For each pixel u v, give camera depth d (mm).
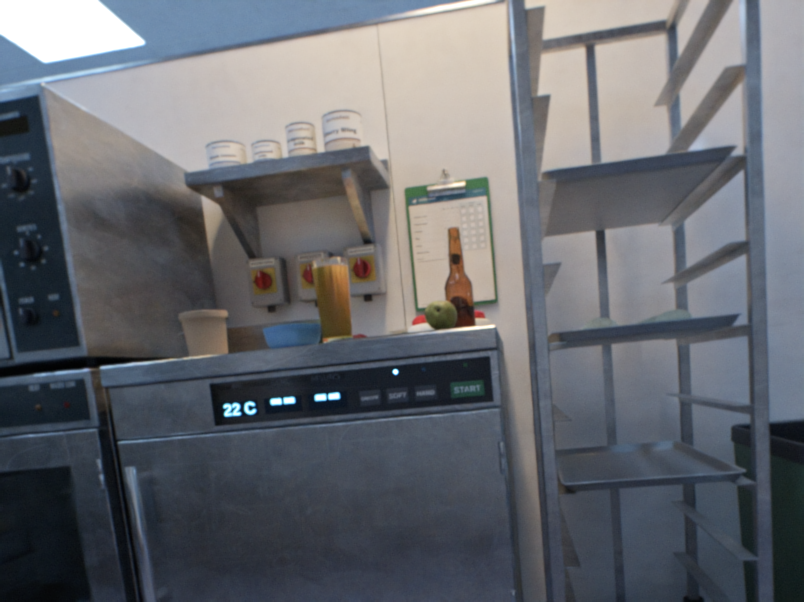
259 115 1850
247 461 1290
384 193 1838
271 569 1318
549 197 1265
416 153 1811
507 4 1387
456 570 1268
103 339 1357
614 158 1747
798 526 1308
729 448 1821
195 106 1870
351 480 1268
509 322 1847
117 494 1380
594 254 1790
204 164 1891
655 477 1221
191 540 1331
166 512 1329
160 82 1872
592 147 1640
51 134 1245
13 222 1276
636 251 1775
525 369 1861
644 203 1402
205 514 1319
